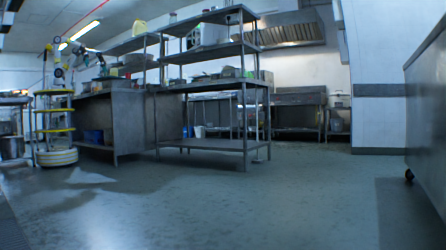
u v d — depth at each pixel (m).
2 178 1.675
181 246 0.955
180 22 2.577
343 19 2.728
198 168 2.477
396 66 2.394
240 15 2.218
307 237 0.979
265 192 1.660
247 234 1.061
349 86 4.198
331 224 1.072
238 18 2.280
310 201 1.418
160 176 2.161
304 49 4.599
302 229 1.063
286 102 4.209
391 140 2.499
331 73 4.362
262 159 2.840
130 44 3.195
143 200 1.522
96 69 8.610
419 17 2.123
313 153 3.052
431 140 0.901
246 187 1.798
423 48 0.913
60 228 0.984
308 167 2.314
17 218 0.971
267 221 1.190
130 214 1.277
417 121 1.212
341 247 0.847
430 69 0.869
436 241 0.668
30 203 1.229
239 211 1.345
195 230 1.114
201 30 2.390
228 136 5.651
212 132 5.877
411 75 1.313
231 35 4.704
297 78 4.731
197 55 2.640
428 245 0.666
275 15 4.039
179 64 3.090
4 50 6.352
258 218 1.235
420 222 0.871
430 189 0.846
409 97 1.439
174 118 3.277
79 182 1.852
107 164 2.655
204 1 5.758
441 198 0.676
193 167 2.527
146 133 2.858
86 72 9.100
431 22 2.038
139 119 2.764
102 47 8.343
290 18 3.903
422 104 1.078
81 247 0.848
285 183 1.843
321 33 3.975
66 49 8.342
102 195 1.570
